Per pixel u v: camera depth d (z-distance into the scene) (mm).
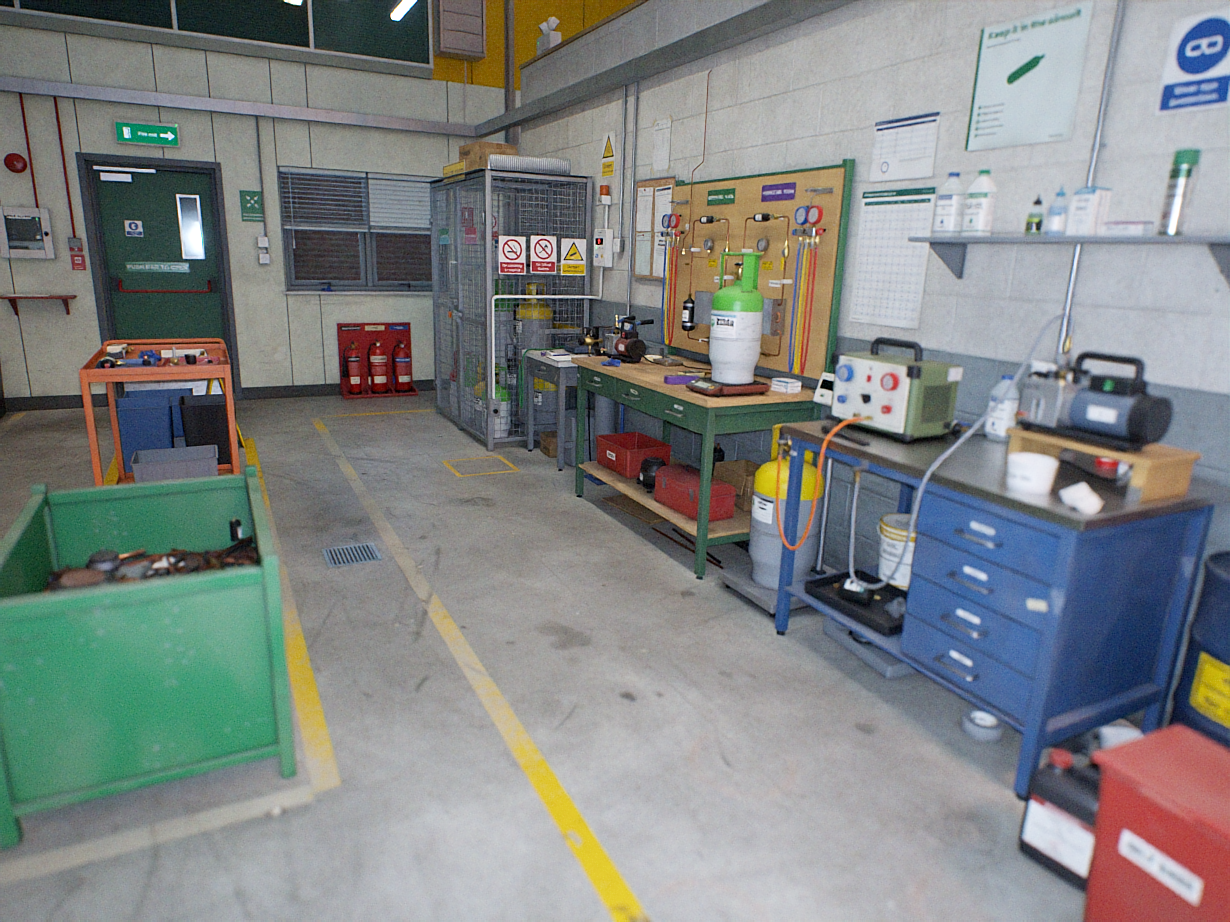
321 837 1988
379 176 7542
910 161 3180
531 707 2583
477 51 7435
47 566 2566
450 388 6708
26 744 1891
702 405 3418
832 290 3570
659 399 3818
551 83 6261
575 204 5942
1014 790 2217
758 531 3350
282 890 1821
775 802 2168
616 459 4561
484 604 3322
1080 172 2578
